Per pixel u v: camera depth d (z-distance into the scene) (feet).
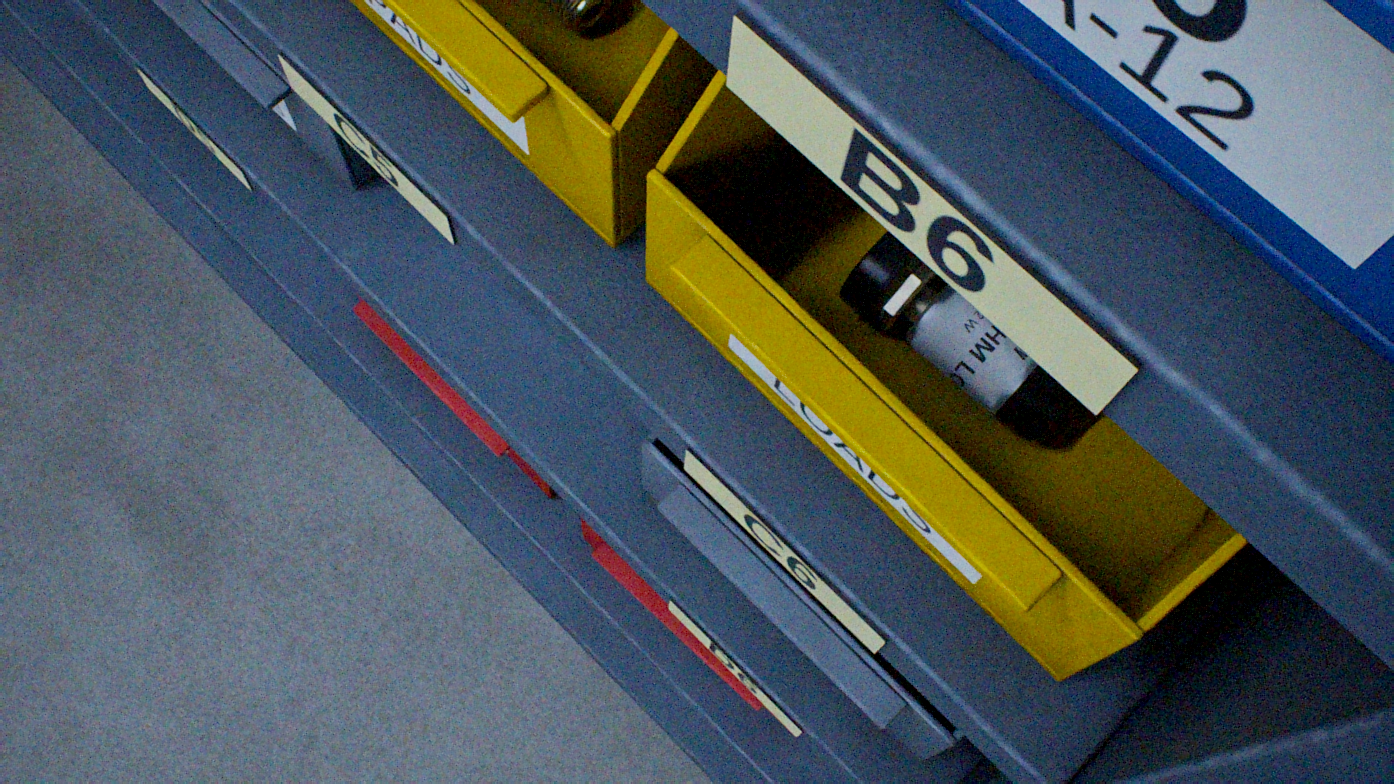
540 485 2.588
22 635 3.811
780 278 1.314
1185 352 0.610
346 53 1.386
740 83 0.704
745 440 1.281
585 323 1.310
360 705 3.781
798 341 1.092
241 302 4.111
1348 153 0.538
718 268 1.108
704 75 1.189
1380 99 0.508
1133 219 0.628
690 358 1.302
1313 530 0.607
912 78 0.646
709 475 1.286
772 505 1.263
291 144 2.083
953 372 1.245
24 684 3.773
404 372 2.676
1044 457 1.270
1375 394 0.607
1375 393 0.607
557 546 2.586
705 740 3.136
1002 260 0.635
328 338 2.733
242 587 3.866
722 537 1.718
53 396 4.011
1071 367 0.656
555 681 3.815
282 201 2.055
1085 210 0.629
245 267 3.437
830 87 0.650
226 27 1.907
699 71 1.175
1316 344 0.613
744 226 1.329
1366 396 0.607
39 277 4.116
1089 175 0.634
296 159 2.076
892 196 0.669
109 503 3.924
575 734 3.775
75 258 4.136
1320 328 0.615
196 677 3.791
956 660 1.227
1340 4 0.439
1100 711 1.218
